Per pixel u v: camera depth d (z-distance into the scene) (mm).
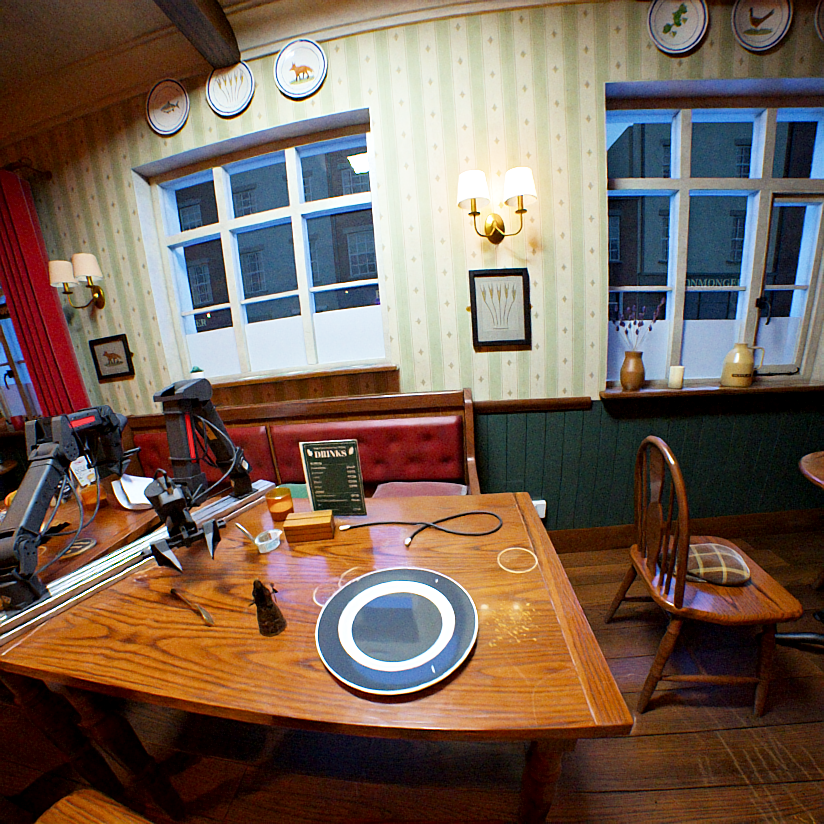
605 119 1125
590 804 688
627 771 742
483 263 1357
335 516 900
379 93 1177
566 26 1035
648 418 1476
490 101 1151
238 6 1021
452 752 849
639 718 865
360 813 716
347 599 568
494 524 802
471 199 1186
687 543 721
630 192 1311
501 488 1655
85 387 1669
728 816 616
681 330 1438
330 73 1165
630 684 973
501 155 1213
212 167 1411
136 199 1387
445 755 843
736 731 778
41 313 1410
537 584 585
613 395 1397
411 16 1065
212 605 573
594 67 1070
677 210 1291
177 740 884
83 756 657
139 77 1191
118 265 1492
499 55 1093
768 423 1413
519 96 1134
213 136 1274
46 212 1435
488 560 672
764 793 640
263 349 1707
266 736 909
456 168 1247
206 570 677
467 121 1184
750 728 777
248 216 1474
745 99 1111
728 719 811
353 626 516
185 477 698
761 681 778
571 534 1682
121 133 1292
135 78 1192
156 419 1645
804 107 1089
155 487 617
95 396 1743
